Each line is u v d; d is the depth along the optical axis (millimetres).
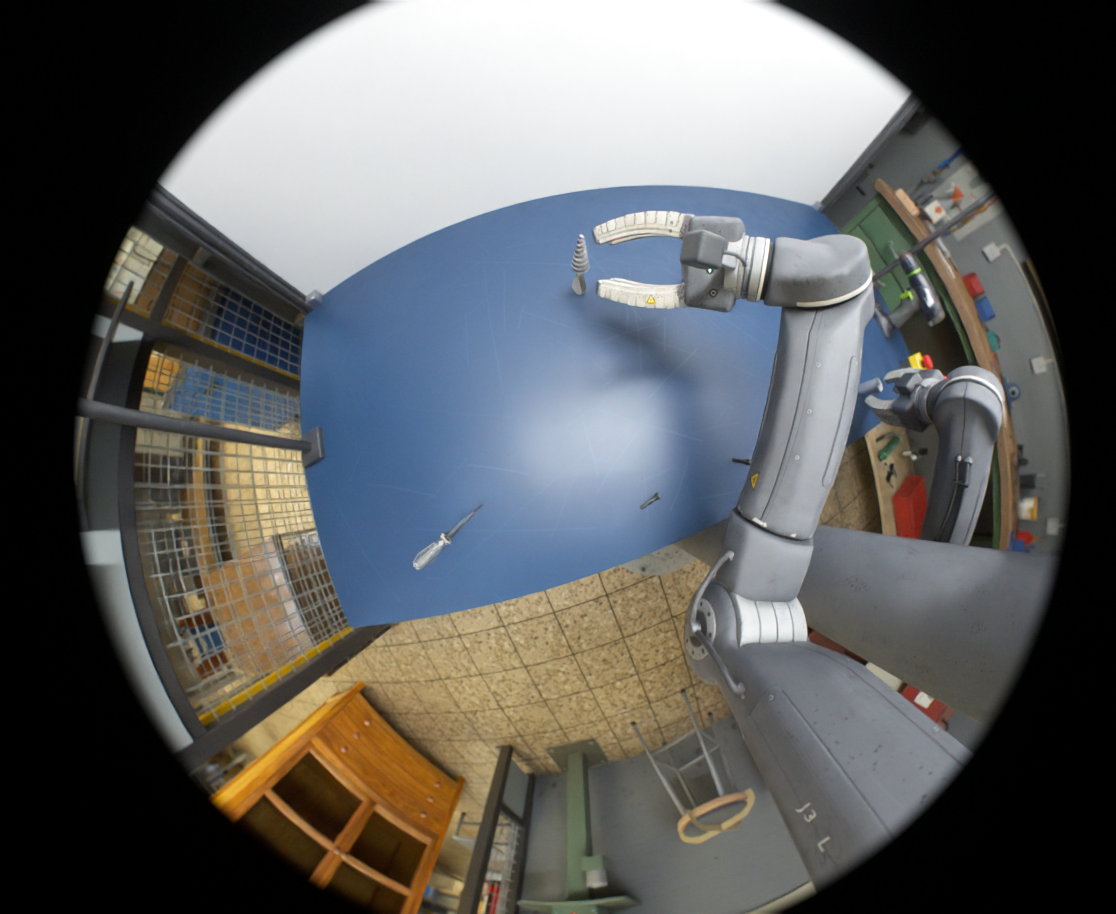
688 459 323
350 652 495
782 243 129
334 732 544
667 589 985
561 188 358
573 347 336
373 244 319
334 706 653
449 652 945
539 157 279
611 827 478
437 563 308
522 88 149
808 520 148
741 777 524
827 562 199
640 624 969
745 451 325
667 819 454
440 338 337
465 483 318
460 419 326
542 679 939
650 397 330
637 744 893
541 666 946
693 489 320
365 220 265
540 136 239
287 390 579
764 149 255
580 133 245
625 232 201
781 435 161
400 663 930
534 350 335
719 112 191
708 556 466
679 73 126
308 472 317
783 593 155
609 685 937
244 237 136
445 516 314
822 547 218
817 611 189
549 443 324
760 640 139
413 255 356
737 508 206
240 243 138
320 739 460
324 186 167
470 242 357
